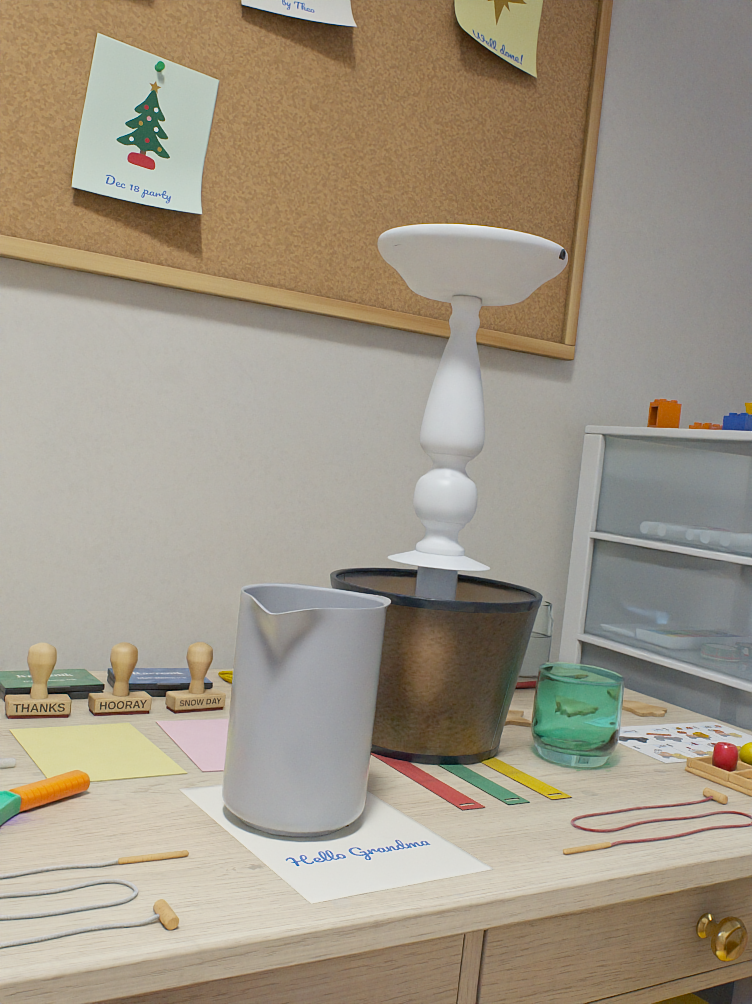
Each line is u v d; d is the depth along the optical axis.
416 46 1.241
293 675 0.652
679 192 1.512
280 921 0.549
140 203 1.065
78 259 1.049
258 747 0.660
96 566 1.112
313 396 1.229
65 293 1.067
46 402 1.067
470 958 0.657
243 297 1.147
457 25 1.268
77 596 1.104
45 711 0.881
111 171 1.061
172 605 1.162
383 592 0.843
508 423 1.387
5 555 1.061
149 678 1.010
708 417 1.590
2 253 1.010
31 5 1.008
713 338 1.579
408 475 1.311
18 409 1.053
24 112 1.015
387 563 1.307
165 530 1.149
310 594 0.750
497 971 0.668
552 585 1.456
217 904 0.561
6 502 1.056
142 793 0.723
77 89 1.039
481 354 1.352
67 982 0.477
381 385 1.277
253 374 1.186
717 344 1.585
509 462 1.394
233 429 1.180
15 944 0.492
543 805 0.789
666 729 1.079
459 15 1.259
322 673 0.653
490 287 0.869
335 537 1.264
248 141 1.141
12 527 1.062
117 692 0.919
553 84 1.354
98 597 1.116
